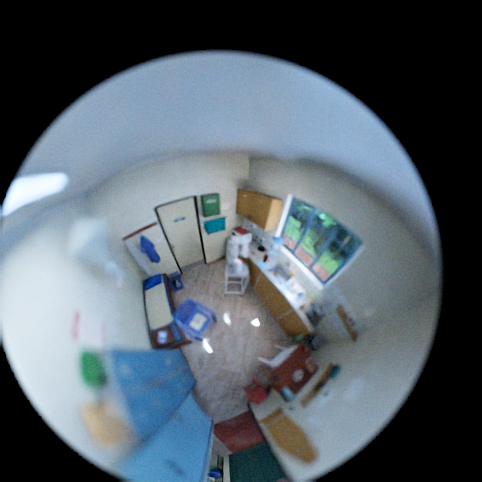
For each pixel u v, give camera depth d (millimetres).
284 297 1632
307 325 1209
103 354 348
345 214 533
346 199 419
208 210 1826
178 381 951
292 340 1789
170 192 1344
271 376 945
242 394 1207
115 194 830
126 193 940
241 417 826
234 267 1921
